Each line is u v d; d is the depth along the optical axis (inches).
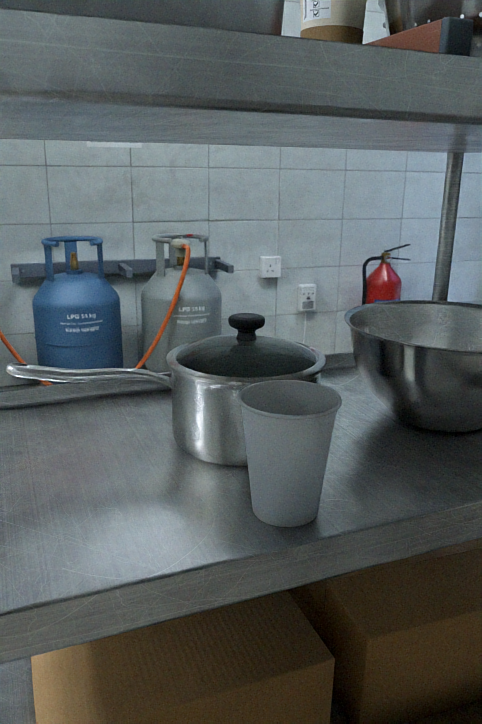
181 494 22.79
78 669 24.10
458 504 20.67
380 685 27.64
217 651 25.15
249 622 26.82
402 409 27.84
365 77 14.68
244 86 13.64
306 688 24.74
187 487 23.31
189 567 17.19
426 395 26.08
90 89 12.45
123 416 29.96
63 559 18.86
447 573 30.91
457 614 28.00
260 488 20.57
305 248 101.91
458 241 112.34
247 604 27.95
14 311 88.60
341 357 37.91
